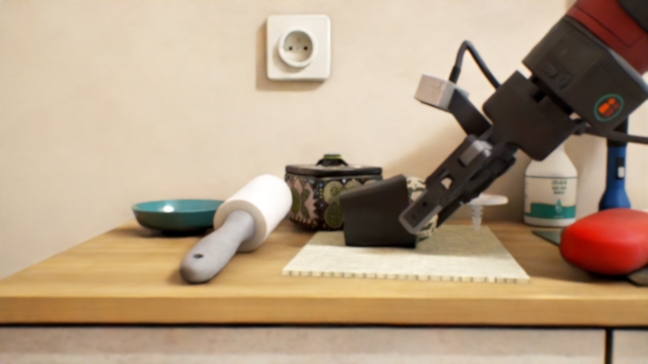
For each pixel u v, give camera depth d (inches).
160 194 32.04
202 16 31.26
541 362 17.58
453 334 17.53
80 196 32.09
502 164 21.74
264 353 17.63
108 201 32.09
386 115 31.59
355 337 17.57
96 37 31.40
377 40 31.28
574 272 19.93
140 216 26.12
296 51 31.28
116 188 32.03
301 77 31.07
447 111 23.76
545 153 21.31
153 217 25.70
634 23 19.09
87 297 17.24
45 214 32.18
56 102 31.69
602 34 19.47
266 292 17.36
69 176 32.00
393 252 22.27
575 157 31.68
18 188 32.08
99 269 20.25
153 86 31.58
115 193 32.06
